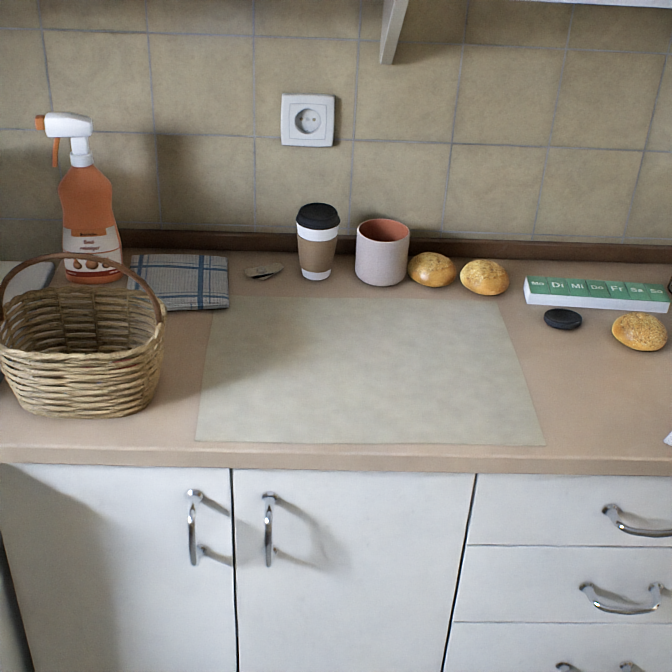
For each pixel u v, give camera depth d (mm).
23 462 1039
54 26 1246
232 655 1276
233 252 1432
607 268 1441
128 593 1198
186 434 1054
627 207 1419
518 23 1256
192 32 1255
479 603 1221
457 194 1401
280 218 1420
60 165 1363
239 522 1127
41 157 1355
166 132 1337
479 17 1250
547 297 1329
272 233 1428
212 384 1135
